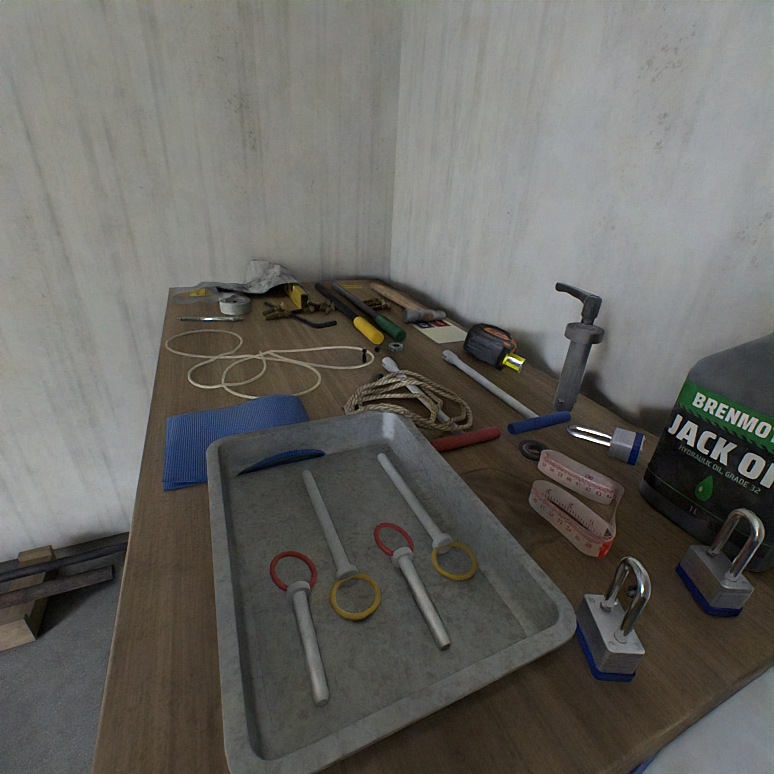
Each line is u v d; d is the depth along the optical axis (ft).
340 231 4.197
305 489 1.338
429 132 3.470
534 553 1.167
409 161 3.852
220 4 3.088
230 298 3.084
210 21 3.107
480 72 2.789
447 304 3.595
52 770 2.835
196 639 0.905
